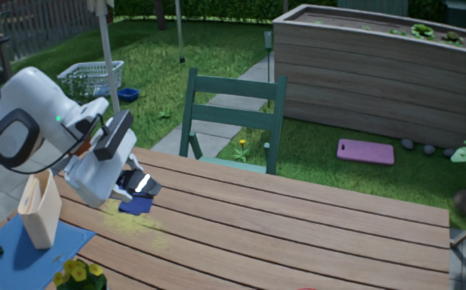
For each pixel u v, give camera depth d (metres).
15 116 0.586
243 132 2.935
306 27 2.644
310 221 0.981
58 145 0.645
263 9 5.579
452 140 2.554
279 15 5.559
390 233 0.916
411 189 2.238
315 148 2.702
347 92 2.763
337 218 0.979
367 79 2.642
